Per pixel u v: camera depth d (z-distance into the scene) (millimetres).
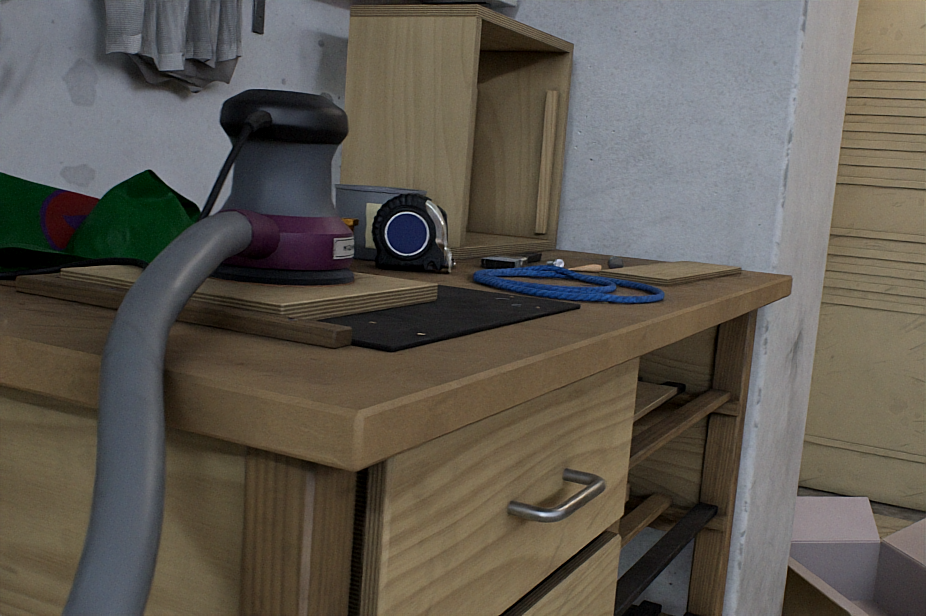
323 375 545
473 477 640
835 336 3229
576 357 713
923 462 3133
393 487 551
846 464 3246
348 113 1359
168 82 1187
